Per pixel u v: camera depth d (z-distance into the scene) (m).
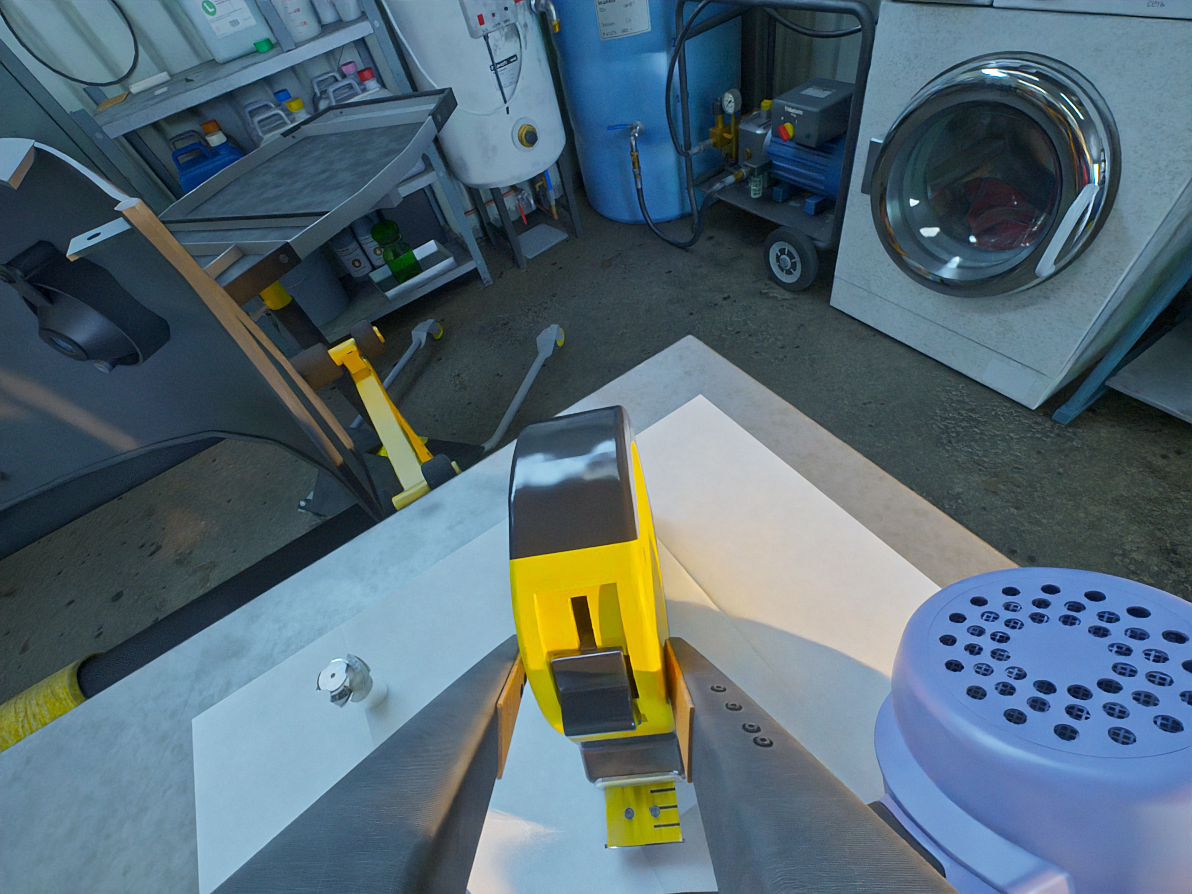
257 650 0.258
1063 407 1.146
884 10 1.000
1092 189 0.841
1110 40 0.770
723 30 1.661
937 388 1.299
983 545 0.215
